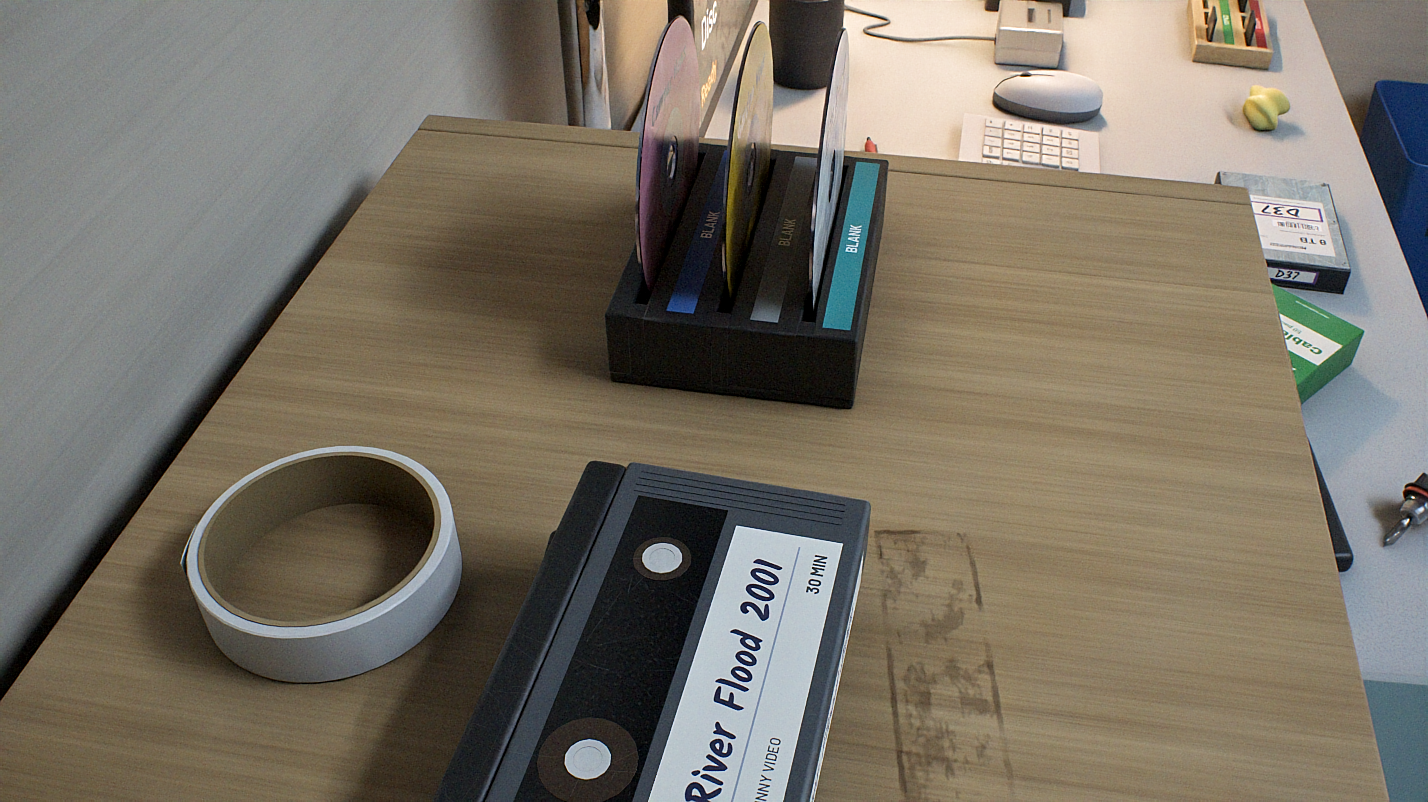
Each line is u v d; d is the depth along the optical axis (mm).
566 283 591
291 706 414
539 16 1034
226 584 454
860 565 400
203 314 596
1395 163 2067
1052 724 408
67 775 395
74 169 492
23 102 459
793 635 372
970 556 462
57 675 424
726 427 516
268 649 410
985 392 531
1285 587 450
